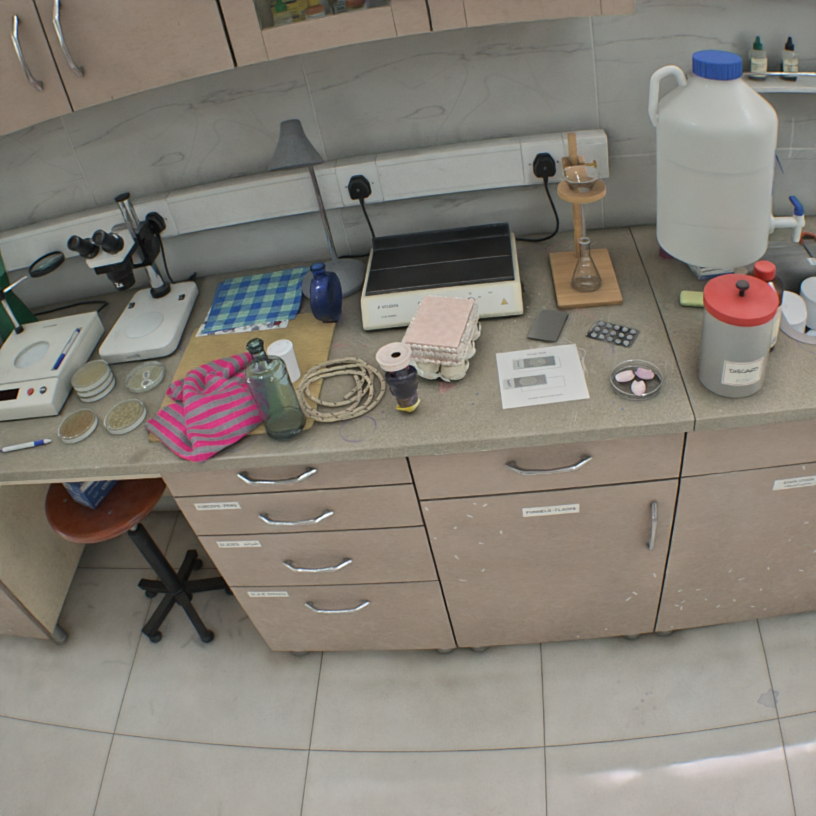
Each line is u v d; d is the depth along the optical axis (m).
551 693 1.747
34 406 1.445
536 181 1.521
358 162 1.523
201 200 1.588
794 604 1.626
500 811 1.534
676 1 1.260
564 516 1.406
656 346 1.301
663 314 1.366
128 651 2.033
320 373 1.392
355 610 1.633
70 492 1.691
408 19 1.050
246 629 2.044
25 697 1.936
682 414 1.165
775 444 1.247
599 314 1.398
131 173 1.591
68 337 1.577
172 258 1.753
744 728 1.556
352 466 1.337
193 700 1.883
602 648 1.814
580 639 1.848
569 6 1.017
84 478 1.464
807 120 1.397
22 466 1.357
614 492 1.352
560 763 1.599
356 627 1.741
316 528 1.472
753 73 1.251
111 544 2.374
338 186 1.555
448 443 1.217
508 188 1.588
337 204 1.588
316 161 1.362
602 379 1.261
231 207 1.599
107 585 2.239
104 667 1.997
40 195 1.629
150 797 1.664
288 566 1.544
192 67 1.111
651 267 1.489
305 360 1.438
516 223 1.648
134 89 1.137
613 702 1.693
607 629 1.704
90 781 1.709
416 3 1.031
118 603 2.177
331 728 1.771
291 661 1.942
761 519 1.396
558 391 1.257
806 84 1.263
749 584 1.562
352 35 1.072
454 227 1.665
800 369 1.190
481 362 1.350
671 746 1.569
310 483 1.376
